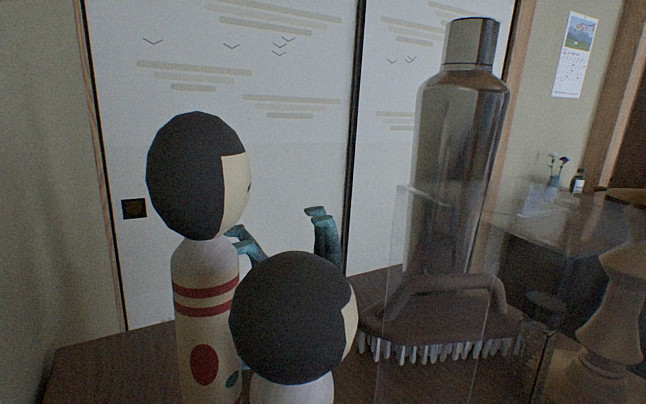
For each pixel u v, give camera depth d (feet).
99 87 3.016
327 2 3.822
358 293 1.265
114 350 0.927
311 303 0.386
